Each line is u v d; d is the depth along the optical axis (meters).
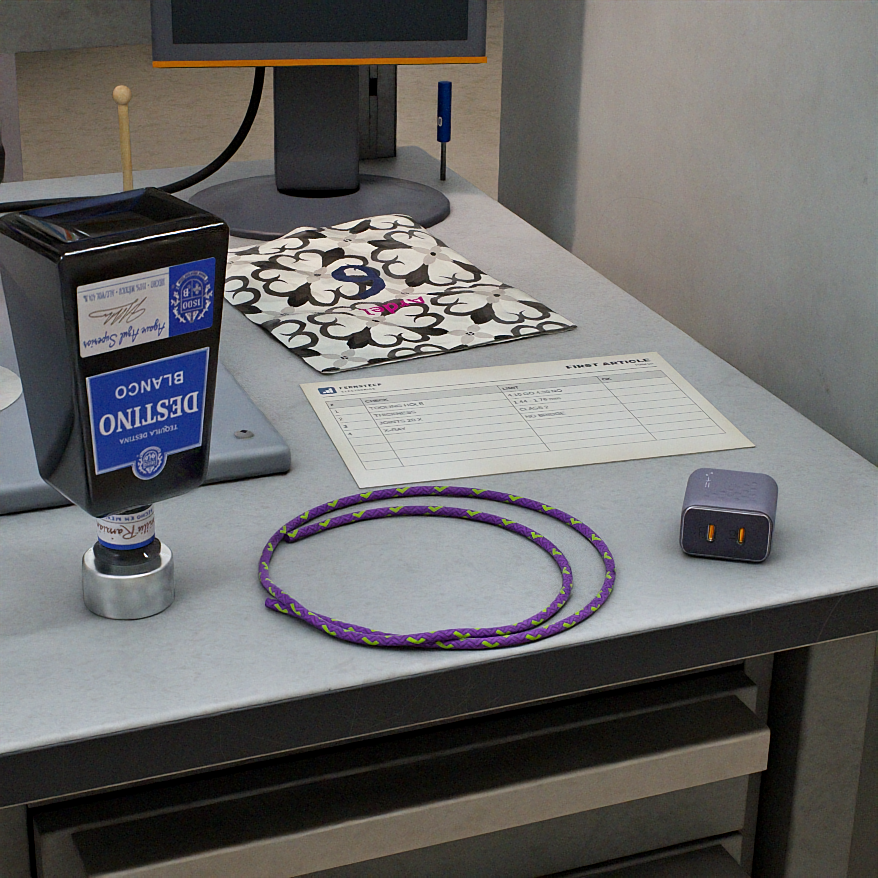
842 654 0.979
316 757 0.909
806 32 1.151
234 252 1.292
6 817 0.862
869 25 1.091
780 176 1.199
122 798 0.876
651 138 1.348
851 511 0.966
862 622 0.906
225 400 1.039
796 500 0.976
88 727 0.775
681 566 0.909
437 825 0.888
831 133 1.141
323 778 0.896
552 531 0.940
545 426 1.053
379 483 0.983
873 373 1.135
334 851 0.872
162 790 0.883
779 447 1.035
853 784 1.018
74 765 0.775
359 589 0.883
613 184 1.411
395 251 1.283
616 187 1.407
